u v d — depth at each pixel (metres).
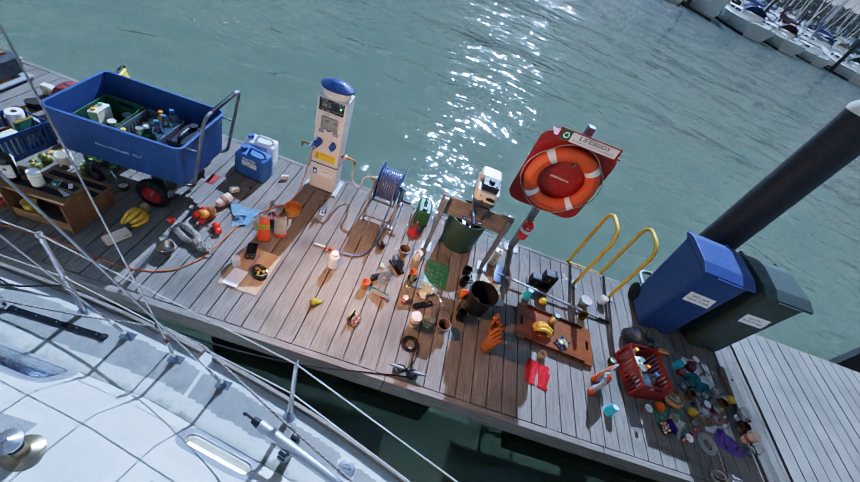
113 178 3.198
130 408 1.667
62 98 2.746
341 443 1.900
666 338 3.977
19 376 1.562
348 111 3.296
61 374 1.708
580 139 3.076
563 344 3.421
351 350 2.825
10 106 3.278
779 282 3.461
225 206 3.363
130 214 2.940
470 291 3.290
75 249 2.698
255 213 3.408
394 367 2.840
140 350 1.940
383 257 3.529
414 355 2.957
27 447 1.290
